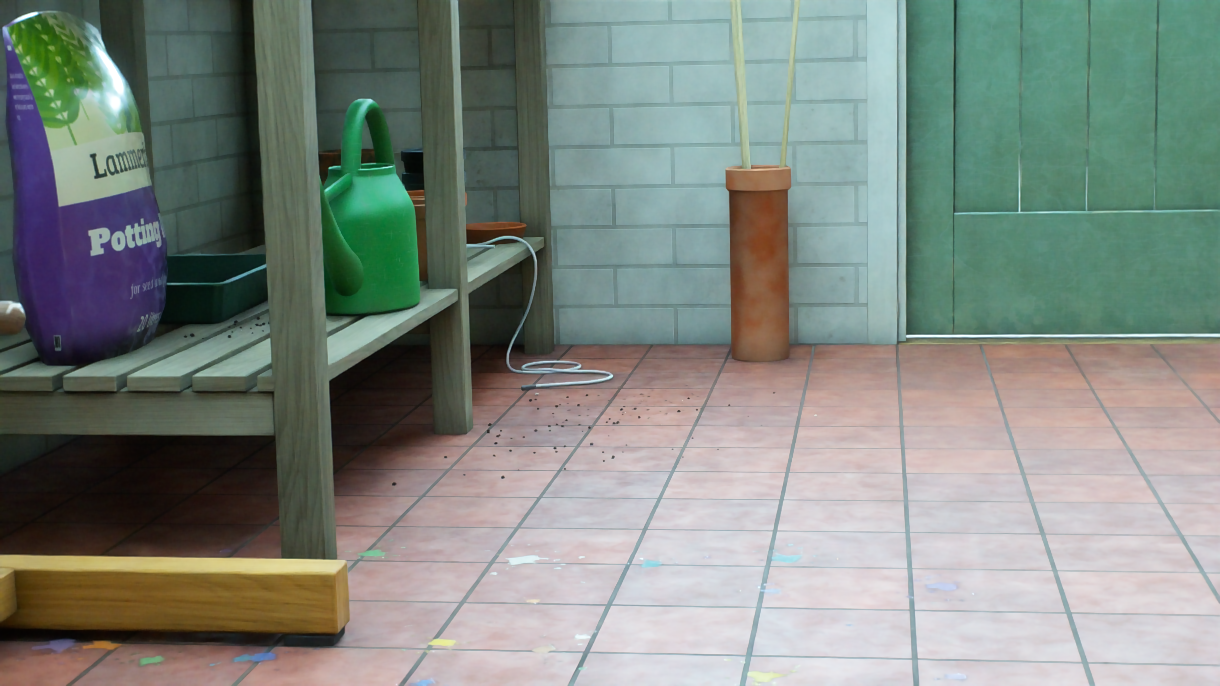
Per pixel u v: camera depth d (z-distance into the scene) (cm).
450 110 273.5
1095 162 348.6
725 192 353.0
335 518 232.2
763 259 334.8
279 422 207.3
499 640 183.0
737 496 238.4
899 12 345.0
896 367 328.5
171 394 209.0
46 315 215.1
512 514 232.0
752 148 351.1
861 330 353.5
